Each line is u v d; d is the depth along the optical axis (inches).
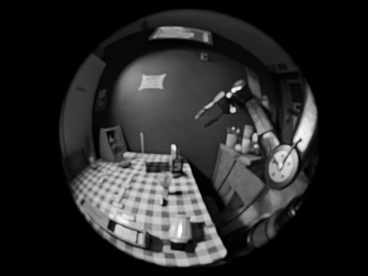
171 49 19.94
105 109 19.88
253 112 9.26
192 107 27.75
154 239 3.21
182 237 3.46
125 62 17.02
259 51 16.29
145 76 21.79
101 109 18.04
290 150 2.56
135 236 2.29
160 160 24.42
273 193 27.23
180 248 2.15
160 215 7.45
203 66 24.49
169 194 12.06
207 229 5.58
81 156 10.21
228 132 32.44
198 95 27.12
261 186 9.95
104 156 15.46
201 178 35.09
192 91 26.44
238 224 17.47
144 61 19.55
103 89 16.56
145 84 22.64
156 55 19.75
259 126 7.73
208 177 35.73
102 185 7.87
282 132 38.95
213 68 25.25
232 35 13.96
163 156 27.53
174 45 19.33
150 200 9.81
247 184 14.06
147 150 28.07
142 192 11.02
